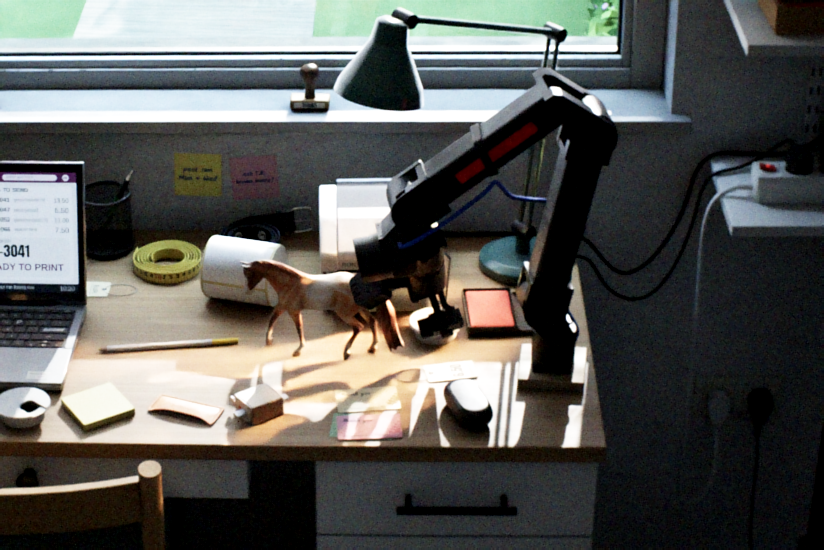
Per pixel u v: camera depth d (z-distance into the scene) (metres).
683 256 3.095
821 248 3.070
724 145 3.002
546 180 3.052
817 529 2.699
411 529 2.618
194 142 3.068
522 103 2.487
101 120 3.035
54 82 3.150
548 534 2.606
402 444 2.538
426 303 2.825
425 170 2.528
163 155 3.082
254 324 2.823
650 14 3.020
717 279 3.109
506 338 2.761
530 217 2.900
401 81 2.588
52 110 3.075
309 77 3.010
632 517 3.333
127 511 2.459
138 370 2.723
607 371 3.202
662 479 3.292
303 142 3.054
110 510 2.451
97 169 3.102
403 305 2.803
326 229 2.820
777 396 3.191
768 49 2.647
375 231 2.814
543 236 2.567
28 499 2.420
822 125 2.974
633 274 3.116
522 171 3.048
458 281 2.910
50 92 3.137
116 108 3.073
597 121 2.459
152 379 2.701
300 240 3.042
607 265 3.041
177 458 2.568
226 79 3.125
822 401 3.199
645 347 3.176
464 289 2.859
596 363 3.197
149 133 3.066
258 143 3.060
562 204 2.529
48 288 2.866
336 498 2.603
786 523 3.317
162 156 3.083
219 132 3.025
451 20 2.667
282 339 2.783
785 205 2.822
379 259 2.550
